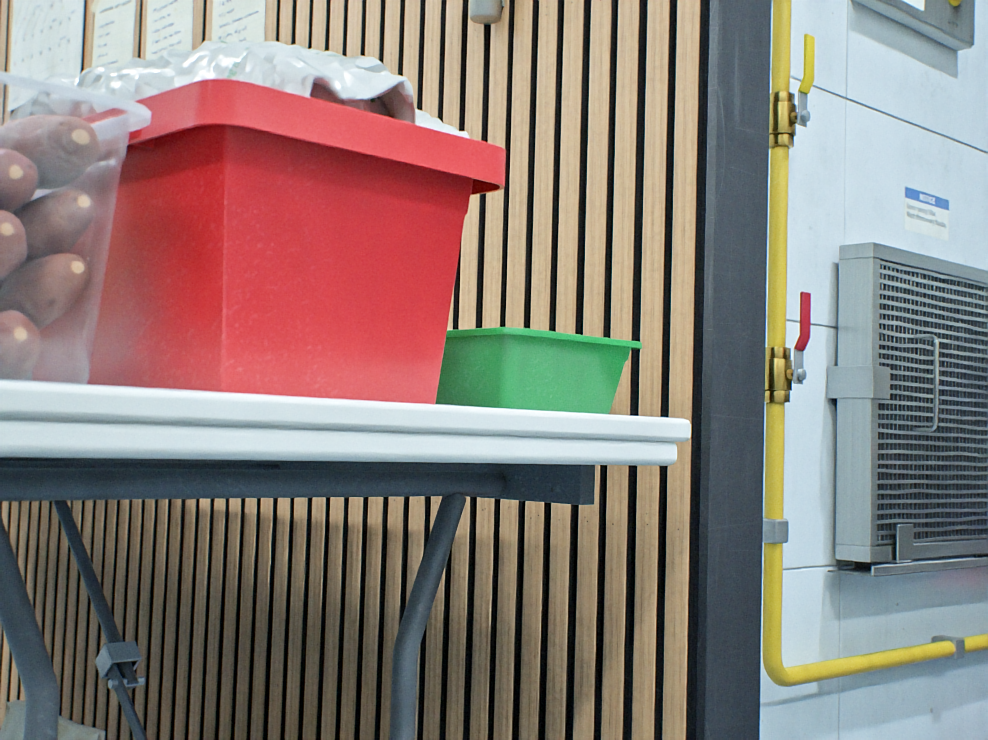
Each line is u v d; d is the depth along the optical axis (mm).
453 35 1677
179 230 985
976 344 1810
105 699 2210
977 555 1898
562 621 1476
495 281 1591
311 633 1811
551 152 1537
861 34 1716
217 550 1994
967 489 1784
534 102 1578
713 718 1337
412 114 1092
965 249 1908
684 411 1371
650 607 1387
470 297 1622
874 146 1734
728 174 1380
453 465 1415
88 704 2250
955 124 1895
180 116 928
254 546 1927
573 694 1473
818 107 1639
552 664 1483
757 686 1393
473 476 1324
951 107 1888
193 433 869
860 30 1714
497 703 1542
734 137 1389
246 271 954
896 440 1645
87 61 2411
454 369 1225
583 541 1461
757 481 1403
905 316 1670
